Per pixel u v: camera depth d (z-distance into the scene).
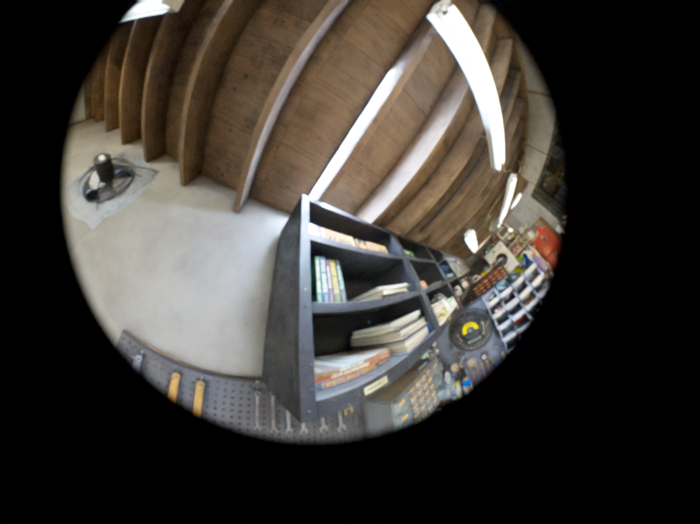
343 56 0.450
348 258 0.535
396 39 0.367
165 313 0.152
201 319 0.223
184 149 0.467
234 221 0.638
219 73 0.419
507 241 1.224
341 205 0.925
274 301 0.355
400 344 0.202
